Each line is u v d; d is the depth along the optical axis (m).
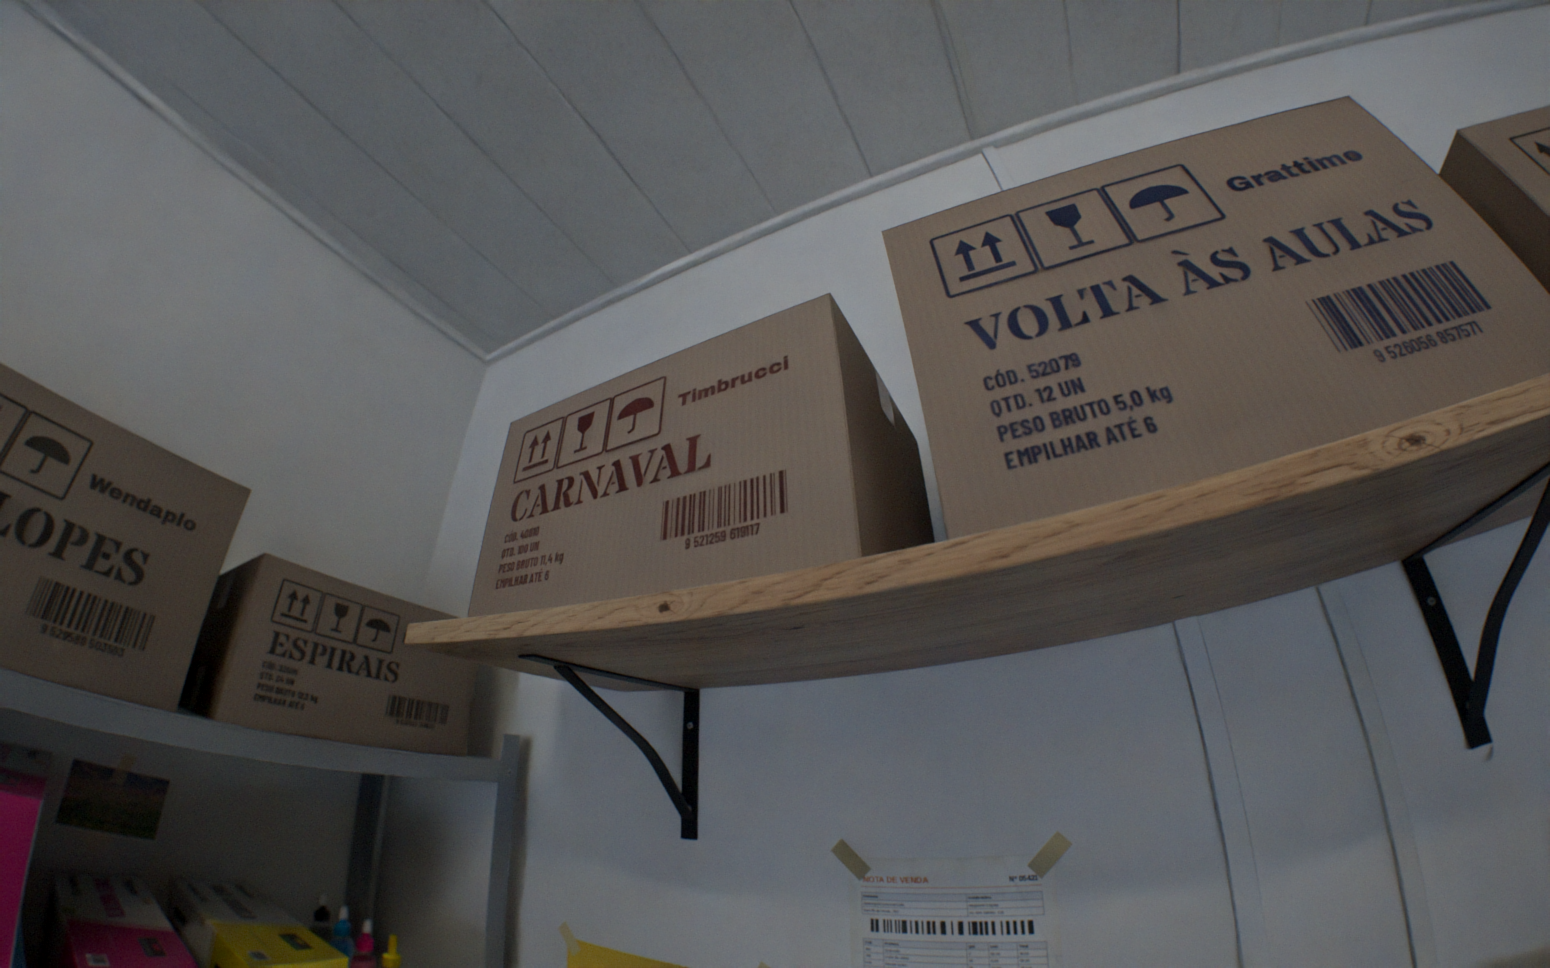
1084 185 0.377
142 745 0.528
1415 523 0.277
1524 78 0.442
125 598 0.374
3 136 0.450
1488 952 0.197
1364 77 0.598
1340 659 0.377
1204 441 0.260
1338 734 0.351
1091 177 0.377
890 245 0.437
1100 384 0.304
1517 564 0.239
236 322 0.819
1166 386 0.284
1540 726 0.249
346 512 0.957
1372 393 0.222
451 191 0.964
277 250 0.913
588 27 0.732
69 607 0.325
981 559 0.277
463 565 1.047
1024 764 0.480
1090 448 0.289
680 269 1.148
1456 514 0.272
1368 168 0.269
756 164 0.962
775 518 0.379
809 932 0.482
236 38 0.636
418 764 0.584
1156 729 0.437
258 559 0.537
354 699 0.575
